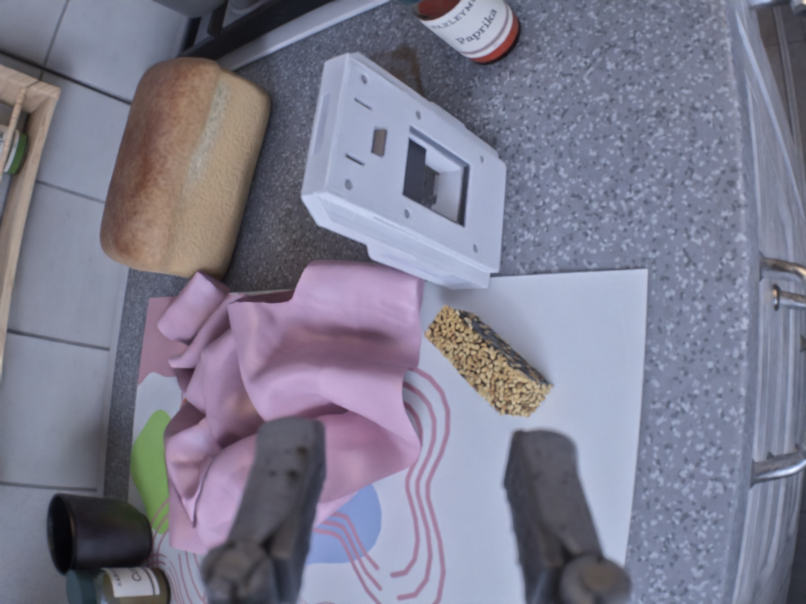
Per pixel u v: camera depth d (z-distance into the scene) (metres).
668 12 0.301
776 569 0.565
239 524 0.098
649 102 0.301
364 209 0.258
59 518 0.486
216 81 0.440
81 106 0.588
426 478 0.341
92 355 0.599
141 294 0.599
